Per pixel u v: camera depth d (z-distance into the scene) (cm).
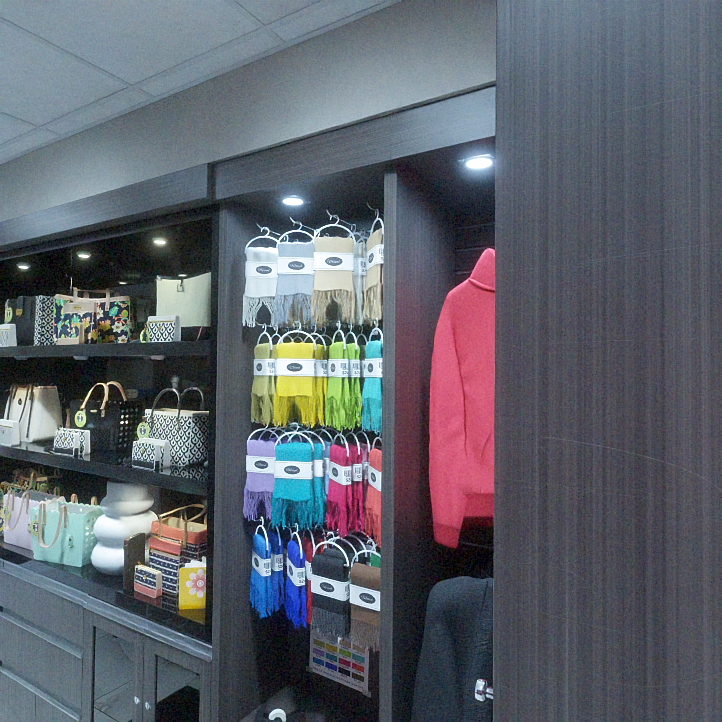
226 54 165.7
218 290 181.6
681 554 18.8
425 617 146.0
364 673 187.8
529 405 21.8
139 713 197.9
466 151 139.7
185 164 184.9
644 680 19.4
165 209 192.4
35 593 239.0
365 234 192.7
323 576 164.9
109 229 218.9
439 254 170.2
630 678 19.6
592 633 20.3
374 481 160.3
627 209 20.1
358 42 147.5
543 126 21.8
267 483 179.7
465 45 130.5
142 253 247.9
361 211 193.6
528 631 21.6
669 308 19.2
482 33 128.3
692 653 18.6
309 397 171.7
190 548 214.0
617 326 20.1
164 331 205.1
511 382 22.2
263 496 186.9
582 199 20.9
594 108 20.8
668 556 19.1
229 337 181.1
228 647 180.1
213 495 182.3
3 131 221.6
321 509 174.9
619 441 20.0
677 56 19.3
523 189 22.2
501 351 22.5
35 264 277.4
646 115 19.8
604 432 20.3
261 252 181.6
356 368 169.2
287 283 173.1
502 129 22.7
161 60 169.4
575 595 20.7
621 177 20.2
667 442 19.2
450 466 151.4
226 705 179.2
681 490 18.9
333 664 194.9
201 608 195.4
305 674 201.7
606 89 20.6
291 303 186.4
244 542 186.7
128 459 220.0
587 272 20.8
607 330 20.3
